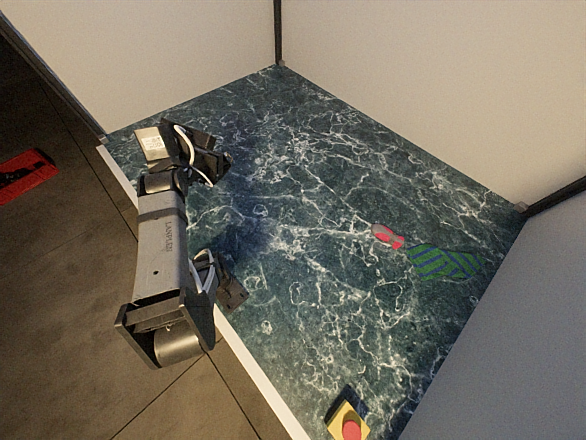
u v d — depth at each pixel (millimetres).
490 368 448
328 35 1007
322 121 1067
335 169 911
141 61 889
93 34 753
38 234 1678
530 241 688
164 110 1070
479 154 838
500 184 845
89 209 1803
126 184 841
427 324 624
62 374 1254
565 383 325
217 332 1385
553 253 561
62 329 1366
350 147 981
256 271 684
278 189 849
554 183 727
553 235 618
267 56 1262
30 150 1973
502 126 740
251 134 1003
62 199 1843
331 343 592
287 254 716
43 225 1718
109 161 897
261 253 715
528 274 576
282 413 519
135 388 1232
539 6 553
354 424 452
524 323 466
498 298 598
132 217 1779
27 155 1973
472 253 739
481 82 715
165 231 322
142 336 276
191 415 1183
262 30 1144
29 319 1388
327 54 1067
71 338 1343
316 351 582
